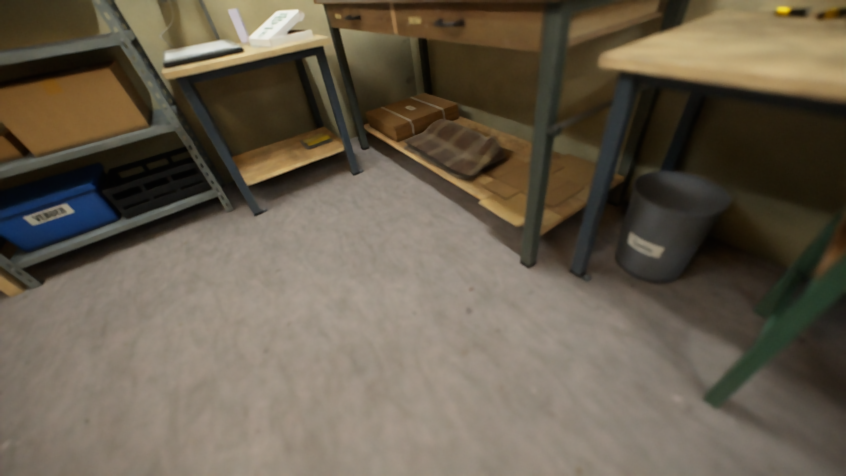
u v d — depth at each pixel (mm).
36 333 1250
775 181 1028
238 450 849
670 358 909
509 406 859
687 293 1067
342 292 1240
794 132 946
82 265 1562
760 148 1023
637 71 685
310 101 2075
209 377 1022
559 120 1592
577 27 828
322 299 1223
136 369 1075
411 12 1133
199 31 1668
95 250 1650
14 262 1403
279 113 2068
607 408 829
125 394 1009
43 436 935
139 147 1748
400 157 2093
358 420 873
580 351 954
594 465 741
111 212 1549
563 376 904
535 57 1549
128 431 919
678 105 1154
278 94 2014
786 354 883
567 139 1602
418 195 1715
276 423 891
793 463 705
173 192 1741
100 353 1142
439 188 1746
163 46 1618
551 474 737
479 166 1464
